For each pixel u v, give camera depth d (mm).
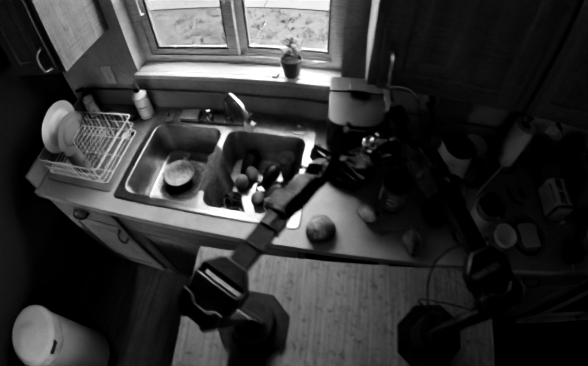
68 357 1209
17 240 1229
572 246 1003
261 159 1532
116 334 1681
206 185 1236
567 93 714
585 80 660
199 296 521
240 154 1520
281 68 1339
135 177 1307
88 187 1232
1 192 1117
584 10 514
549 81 703
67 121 1211
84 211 1309
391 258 1060
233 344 854
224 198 1308
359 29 1066
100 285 1864
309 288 966
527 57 670
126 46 1256
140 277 1916
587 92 686
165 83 1419
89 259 1845
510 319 1706
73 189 1229
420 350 801
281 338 867
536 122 1209
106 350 1554
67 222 1624
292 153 1384
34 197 1346
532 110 796
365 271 995
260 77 1304
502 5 586
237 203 1391
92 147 1287
